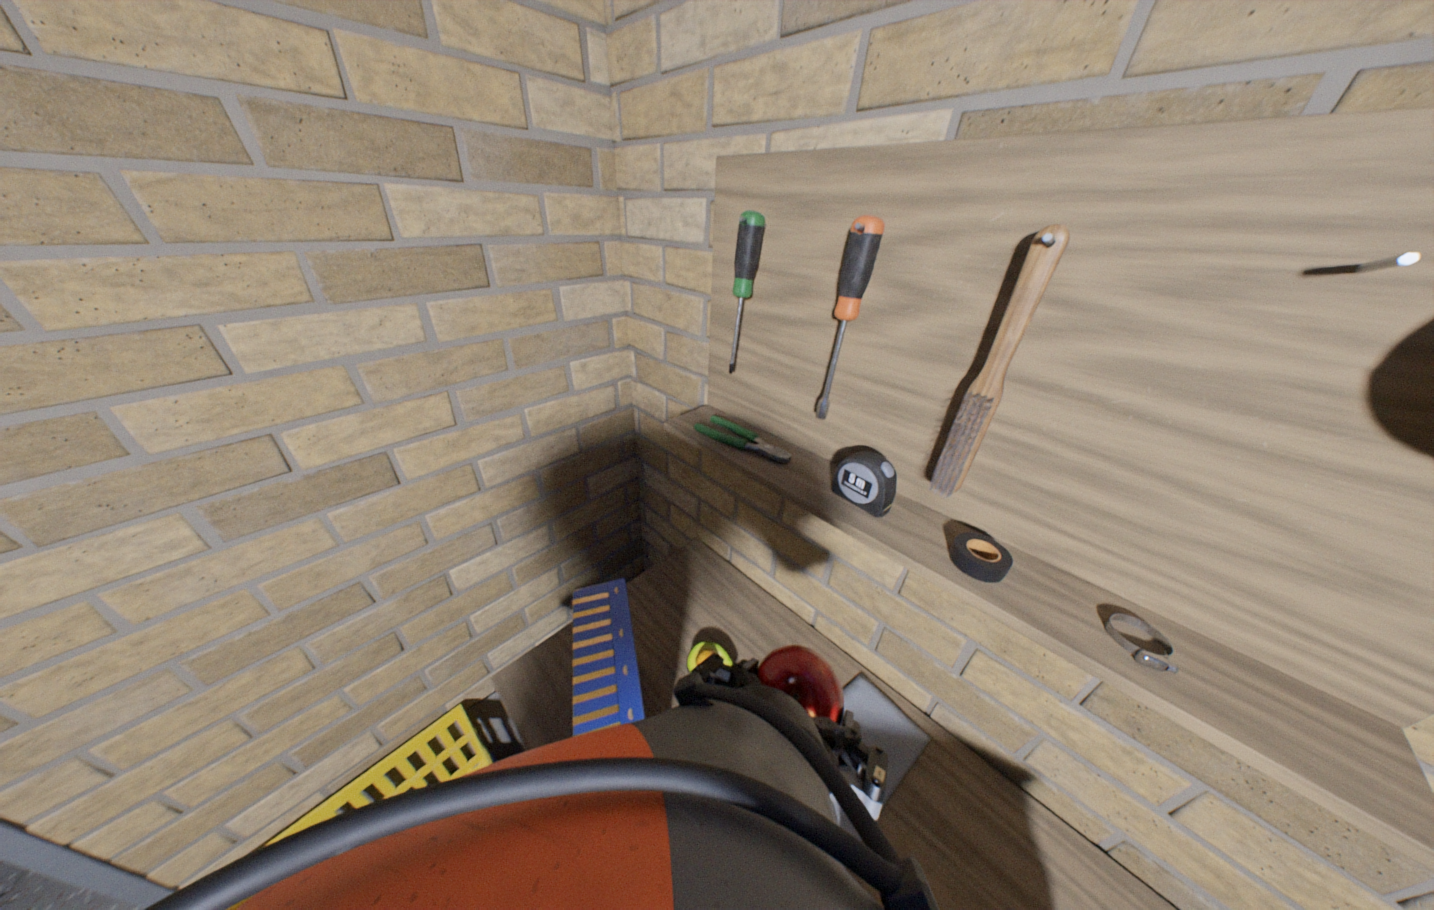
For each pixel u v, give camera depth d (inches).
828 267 19.26
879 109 16.47
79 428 17.23
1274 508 12.01
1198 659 13.40
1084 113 12.55
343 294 21.43
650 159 26.31
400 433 25.91
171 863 26.09
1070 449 15.02
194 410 19.32
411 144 21.08
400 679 32.73
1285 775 10.81
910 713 25.52
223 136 16.97
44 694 19.41
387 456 25.91
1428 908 13.15
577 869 2.77
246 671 25.01
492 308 26.96
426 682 34.76
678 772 3.42
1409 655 11.19
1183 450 12.94
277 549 23.72
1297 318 10.61
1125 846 19.58
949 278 15.89
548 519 37.27
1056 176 12.85
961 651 22.52
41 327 15.74
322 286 20.76
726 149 22.01
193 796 25.49
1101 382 13.77
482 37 21.41
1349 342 10.19
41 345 15.83
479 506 31.80
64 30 13.85
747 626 30.44
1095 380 13.86
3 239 14.52
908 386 18.50
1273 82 10.18
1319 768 10.80
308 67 17.78
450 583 32.72
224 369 19.48
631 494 44.20
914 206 15.89
